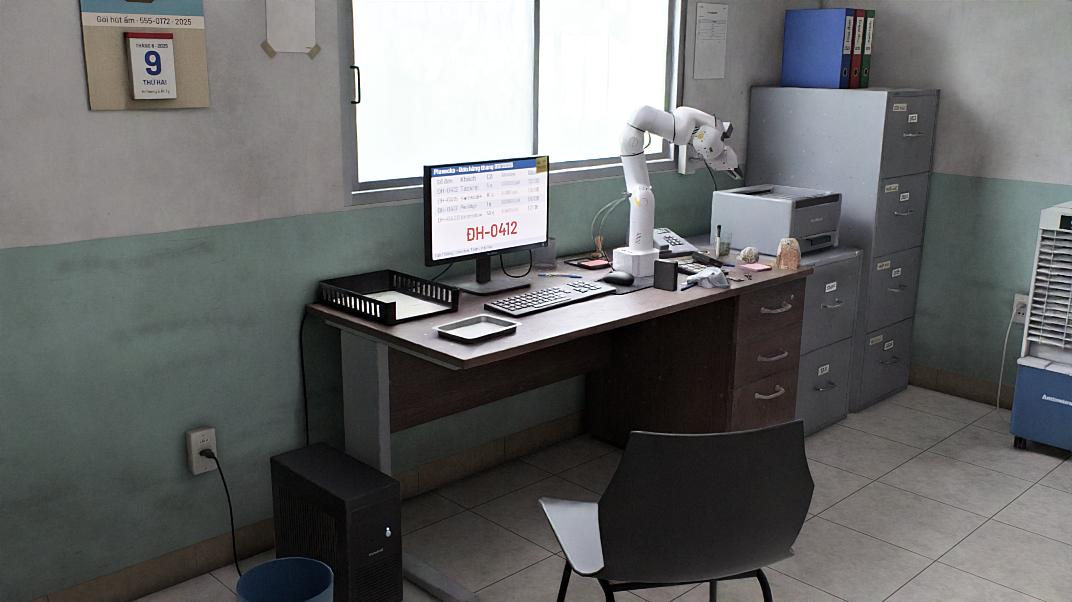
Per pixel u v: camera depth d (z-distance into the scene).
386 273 3.018
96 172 2.377
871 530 3.095
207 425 2.709
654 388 3.507
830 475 3.499
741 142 4.242
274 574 2.326
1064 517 3.200
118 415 2.526
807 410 3.808
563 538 2.029
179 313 2.590
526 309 2.778
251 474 2.836
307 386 2.914
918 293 4.381
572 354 3.477
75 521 2.499
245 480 2.826
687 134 3.181
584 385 3.806
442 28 3.047
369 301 2.673
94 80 2.327
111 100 2.363
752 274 3.314
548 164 3.156
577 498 3.291
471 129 3.204
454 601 2.605
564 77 3.494
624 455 1.735
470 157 3.223
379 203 2.974
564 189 3.524
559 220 3.536
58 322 2.378
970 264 4.193
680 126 3.173
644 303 2.909
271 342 2.801
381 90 2.933
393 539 2.576
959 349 4.289
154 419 2.597
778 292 3.341
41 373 2.372
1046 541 3.038
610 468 3.532
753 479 1.785
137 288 2.499
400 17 2.931
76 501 2.491
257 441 2.829
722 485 1.771
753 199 3.718
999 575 2.834
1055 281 3.767
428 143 3.092
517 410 3.568
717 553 1.832
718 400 3.309
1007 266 4.084
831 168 4.000
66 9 2.262
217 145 2.580
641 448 1.725
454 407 3.126
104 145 2.379
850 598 2.704
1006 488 3.411
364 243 2.961
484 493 3.320
